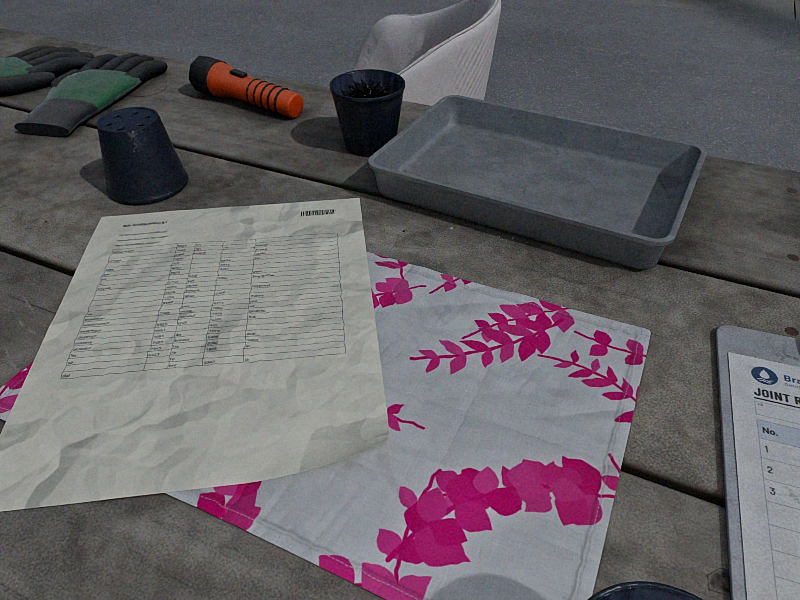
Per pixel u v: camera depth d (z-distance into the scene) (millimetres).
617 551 350
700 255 558
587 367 456
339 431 413
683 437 408
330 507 372
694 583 335
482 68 1176
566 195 631
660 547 351
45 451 404
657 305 509
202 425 419
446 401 432
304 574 342
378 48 1540
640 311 503
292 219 611
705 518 364
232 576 342
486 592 332
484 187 646
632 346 472
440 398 435
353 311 504
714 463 393
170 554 352
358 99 651
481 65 1161
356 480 386
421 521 364
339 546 353
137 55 930
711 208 617
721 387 435
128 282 536
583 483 382
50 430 416
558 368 456
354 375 451
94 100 792
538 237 569
